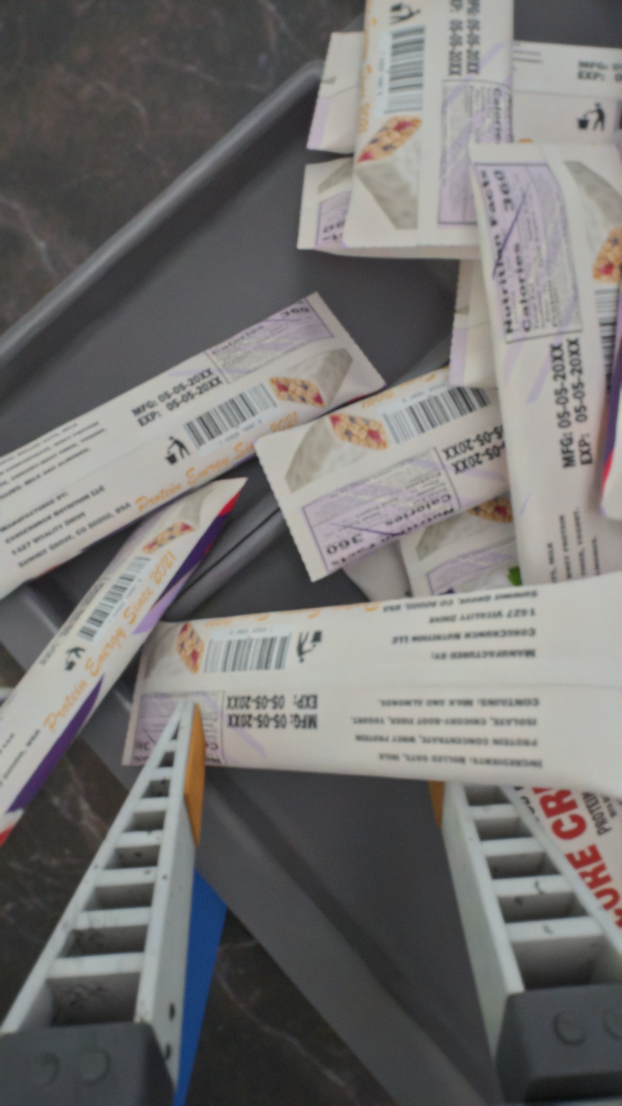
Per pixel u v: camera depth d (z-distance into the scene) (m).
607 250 0.173
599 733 0.135
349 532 0.200
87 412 0.258
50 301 0.231
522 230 0.165
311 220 0.209
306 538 0.204
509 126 0.186
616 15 0.247
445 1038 0.246
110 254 0.231
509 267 0.166
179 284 0.256
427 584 0.215
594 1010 0.114
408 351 0.254
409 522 0.201
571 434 0.172
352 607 0.179
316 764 0.170
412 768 0.155
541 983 0.134
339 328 0.248
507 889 0.134
